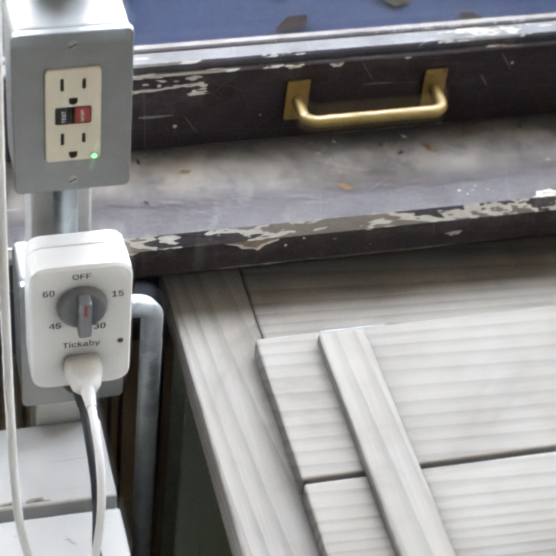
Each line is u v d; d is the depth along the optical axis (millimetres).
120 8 886
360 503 1016
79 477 1124
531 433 1066
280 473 1057
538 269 1216
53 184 938
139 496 1204
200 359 1130
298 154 1209
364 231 1163
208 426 1085
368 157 1210
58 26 871
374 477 1018
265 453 1069
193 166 1192
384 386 1076
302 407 1074
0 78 717
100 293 954
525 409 1082
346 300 1181
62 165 930
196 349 1137
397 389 1090
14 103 891
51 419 1158
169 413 1357
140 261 1139
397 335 1129
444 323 1140
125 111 911
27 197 1027
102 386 1073
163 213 1152
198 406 1105
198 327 1153
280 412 1071
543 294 1195
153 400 1128
